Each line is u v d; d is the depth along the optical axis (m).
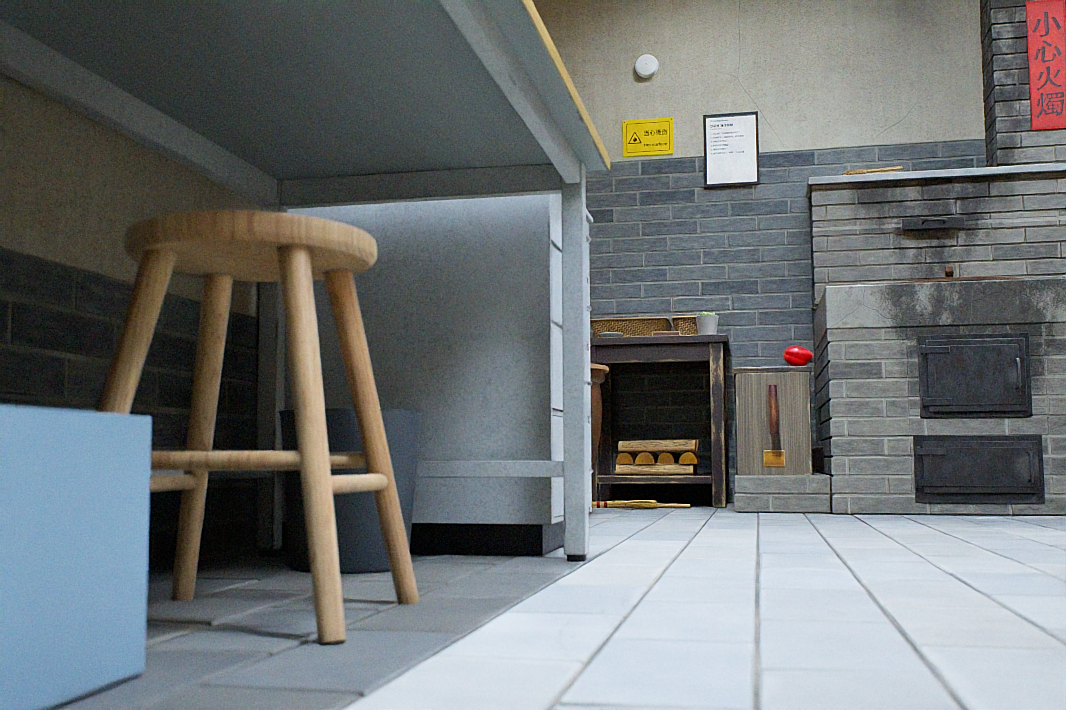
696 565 1.866
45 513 0.785
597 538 2.513
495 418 2.088
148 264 1.205
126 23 1.363
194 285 1.983
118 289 1.748
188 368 1.957
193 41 1.422
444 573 1.749
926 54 4.549
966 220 4.248
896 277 4.285
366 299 2.165
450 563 1.929
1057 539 2.432
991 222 4.228
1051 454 3.437
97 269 1.692
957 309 3.528
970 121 4.488
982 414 3.483
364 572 1.754
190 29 1.382
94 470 0.848
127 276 1.772
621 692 0.847
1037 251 4.182
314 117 1.738
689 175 4.717
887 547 2.227
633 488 4.647
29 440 0.769
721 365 4.130
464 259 2.129
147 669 0.950
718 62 4.733
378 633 1.144
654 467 4.227
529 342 2.087
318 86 1.594
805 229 4.593
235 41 1.422
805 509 3.645
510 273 2.107
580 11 4.886
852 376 3.583
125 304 1.766
